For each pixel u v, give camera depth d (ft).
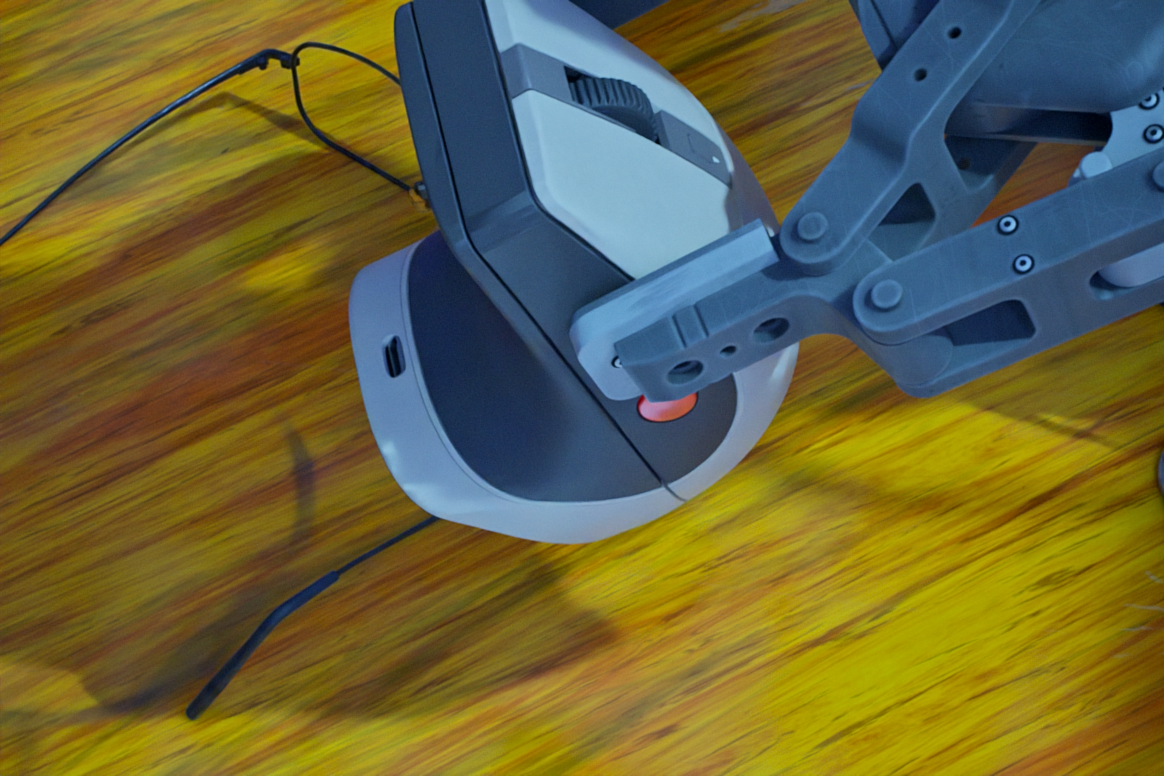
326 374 2.395
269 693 2.219
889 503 2.256
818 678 2.171
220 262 2.480
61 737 2.217
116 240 2.508
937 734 2.132
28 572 2.311
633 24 2.589
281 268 2.468
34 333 2.457
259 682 2.225
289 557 2.291
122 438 2.380
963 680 2.156
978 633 2.178
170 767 2.190
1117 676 2.143
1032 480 2.253
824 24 2.562
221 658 2.242
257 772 2.179
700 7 2.592
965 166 1.751
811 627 2.198
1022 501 2.243
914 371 1.657
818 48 2.546
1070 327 1.657
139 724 2.216
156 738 2.207
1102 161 1.618
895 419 2.302
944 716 2.140
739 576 2.232
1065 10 1.671
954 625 2.184
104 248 2.504
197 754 2.194
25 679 2.252
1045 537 2.221
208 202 2.522
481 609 2.241
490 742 2.171
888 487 2.265
